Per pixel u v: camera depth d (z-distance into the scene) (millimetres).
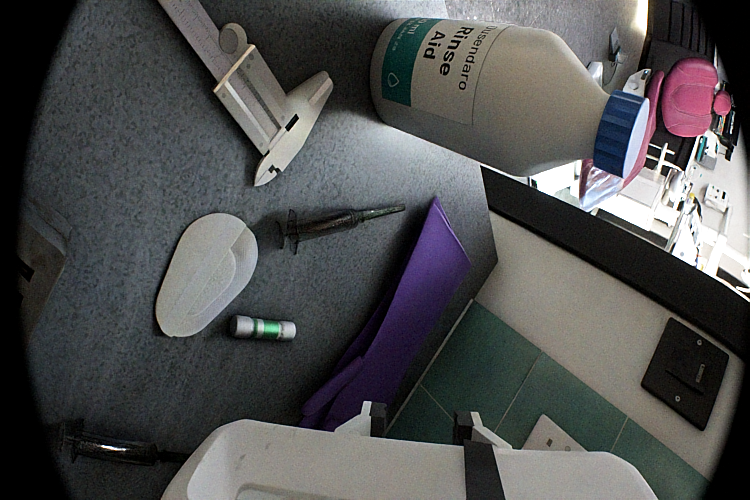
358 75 246
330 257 290
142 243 186
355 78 246
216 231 213
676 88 2379
